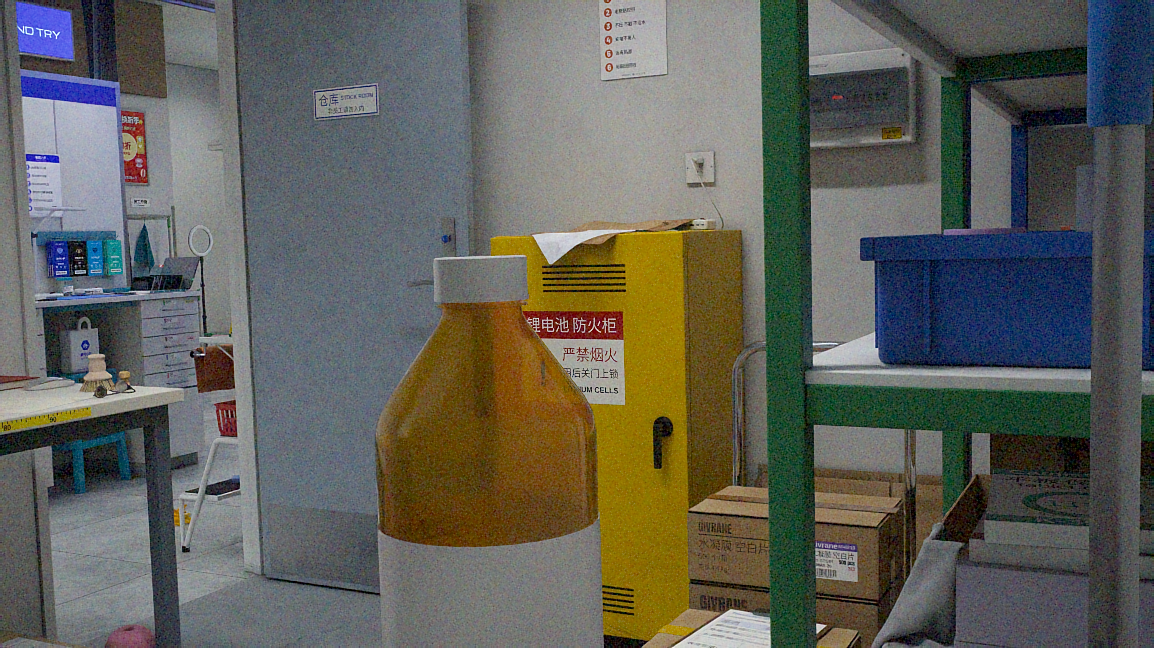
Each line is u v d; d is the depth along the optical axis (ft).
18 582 9.775
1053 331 3.273
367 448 11.678
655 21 10.661
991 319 3.347
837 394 3.364
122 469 18.093
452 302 1.366
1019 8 4.790
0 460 9.613
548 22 11.182
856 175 9.940
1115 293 1.663
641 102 10.803
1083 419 3.065
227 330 50.425
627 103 10.870
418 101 11.053
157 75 31.657
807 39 3.403
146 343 18.157
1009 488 3.946
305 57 11.635
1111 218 1.660
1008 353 3.334
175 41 42.610
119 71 30.499
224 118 12.398
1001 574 3.503
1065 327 3.258
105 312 18.417
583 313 9.628
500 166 11.561
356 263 11.551
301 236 11.847
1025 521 3.498
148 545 14.051
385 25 11.156
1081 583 3.403
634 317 9.417
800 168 3.353
